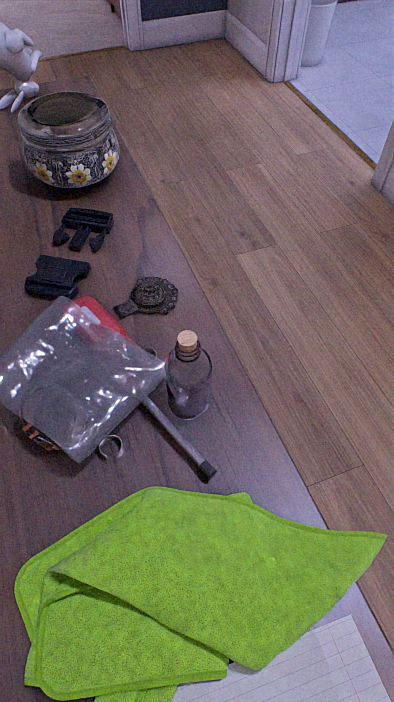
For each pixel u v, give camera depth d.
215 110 2.330
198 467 0.390
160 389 0.435
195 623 0.302
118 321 0.483
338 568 0.332
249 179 1.984
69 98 0.582
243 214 1.845
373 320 1.523
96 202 0.601
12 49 0.666
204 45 2.790
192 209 1.862
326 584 0.325
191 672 0.297
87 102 0.576
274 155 2.094
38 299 0.501
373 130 2.223
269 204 1.883
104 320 0.456
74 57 2.685
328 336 1.483
